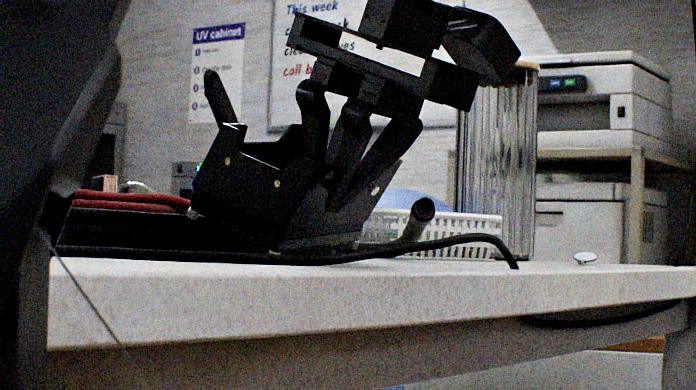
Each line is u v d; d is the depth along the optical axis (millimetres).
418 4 659
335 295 513
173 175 4116
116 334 395
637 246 2721
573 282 764
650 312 981
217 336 443
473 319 635
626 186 2839
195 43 4614
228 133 704
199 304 434
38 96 205
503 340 735
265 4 4395
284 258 600
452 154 3081
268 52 4366
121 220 696
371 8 664
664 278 953
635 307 974
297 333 490
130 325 401
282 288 479
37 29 217
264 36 4385
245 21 4454
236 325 453
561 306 746
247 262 591
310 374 547
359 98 649
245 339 505
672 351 1141
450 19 698
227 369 494
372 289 541
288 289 483
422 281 582
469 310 628
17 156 195
